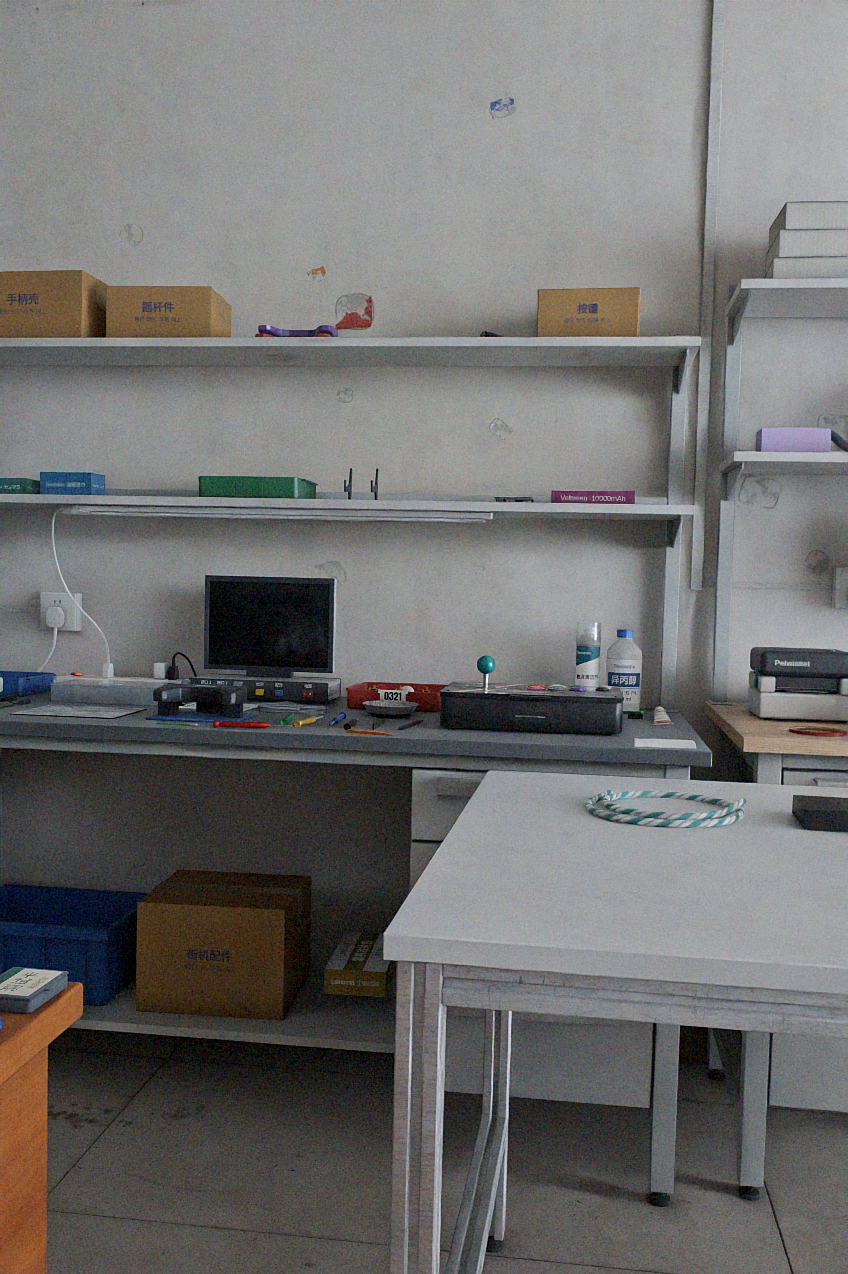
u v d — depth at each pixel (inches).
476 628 99.13
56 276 92.52
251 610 96.50
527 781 66.59
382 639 100.25
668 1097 75.13
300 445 100.27
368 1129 85.36
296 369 99.95
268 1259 68.73
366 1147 82.64
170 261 100.88
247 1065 95.99
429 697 89.66
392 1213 38.08
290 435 100.33
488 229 97.16
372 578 100.07
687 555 96.48
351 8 97.65
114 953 90.60
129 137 100.76
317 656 95.97
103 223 101.48
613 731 77.79
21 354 96.05
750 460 84.60
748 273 94.61
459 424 98.37
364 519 90.92
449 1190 77.07
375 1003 91.83
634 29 94.74
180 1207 74.15
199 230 100.40
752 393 95.09
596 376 96.66
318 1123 86.09
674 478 94.44
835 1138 85.85
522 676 98.84
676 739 77.42
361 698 90.37
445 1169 79.81
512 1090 76.58
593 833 53.03
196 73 99.68
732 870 46.71
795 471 91.02
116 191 101.17
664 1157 75.38
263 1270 67.63
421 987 37.87
